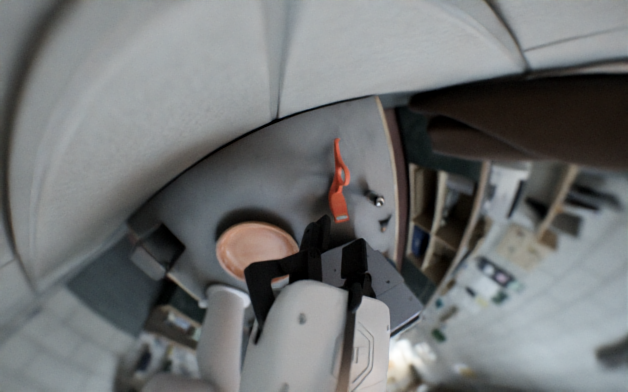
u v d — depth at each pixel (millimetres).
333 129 213
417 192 1315
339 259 232
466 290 958
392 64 71
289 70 59
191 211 210
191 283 266
